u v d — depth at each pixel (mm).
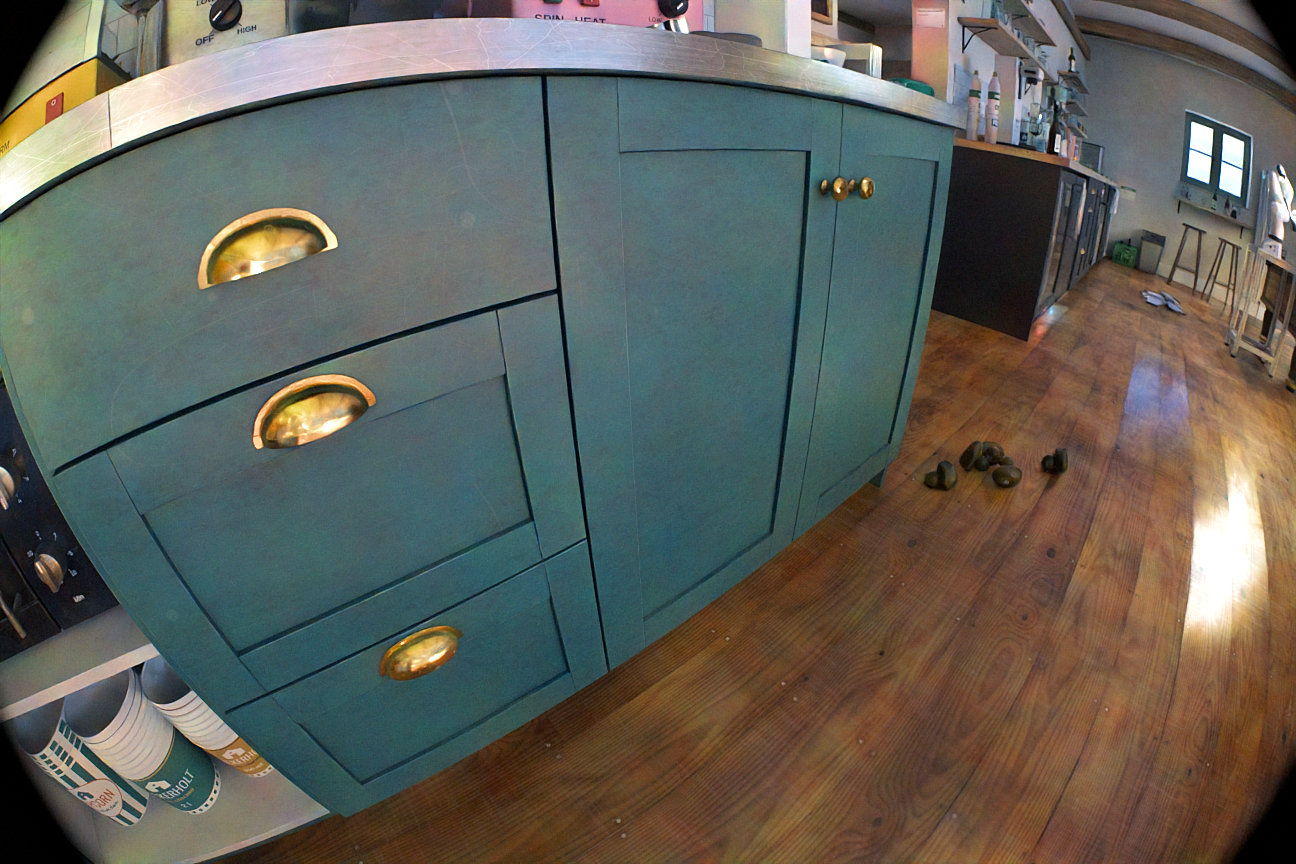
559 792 664
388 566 449
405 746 544
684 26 479
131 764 328
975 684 775
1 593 187
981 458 1290
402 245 348
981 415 1596
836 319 780
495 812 627
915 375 1107
